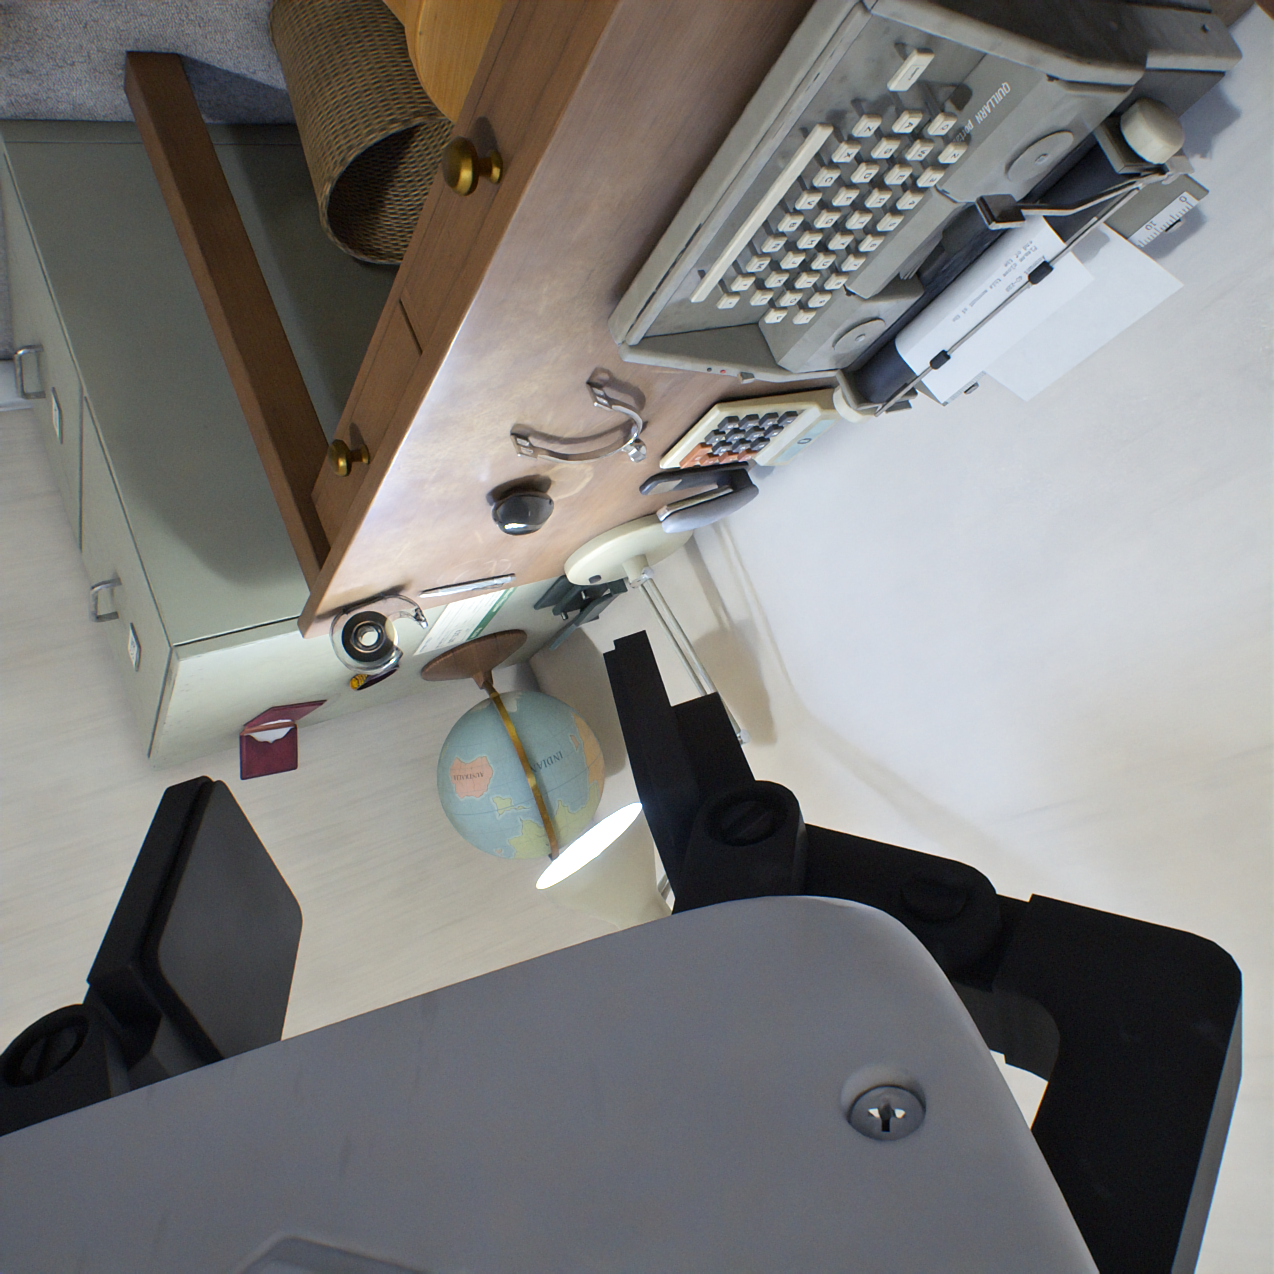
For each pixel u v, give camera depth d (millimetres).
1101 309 751
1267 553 806
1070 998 95
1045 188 673
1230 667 850
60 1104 107
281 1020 147
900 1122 68
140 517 1144
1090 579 933
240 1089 82
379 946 1578
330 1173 73
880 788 1215
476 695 1802
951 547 1049
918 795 1168
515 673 1852
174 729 1330
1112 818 973
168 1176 77
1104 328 762
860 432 1110
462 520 1001
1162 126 604
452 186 651
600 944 85
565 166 568
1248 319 778
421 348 818
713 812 119
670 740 127
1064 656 973
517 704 1510
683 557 1419
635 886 1042
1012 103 569
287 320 1319
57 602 1552
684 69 535
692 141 594
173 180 1194
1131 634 914
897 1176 64
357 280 1390
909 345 782
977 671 1060
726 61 543
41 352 1369
